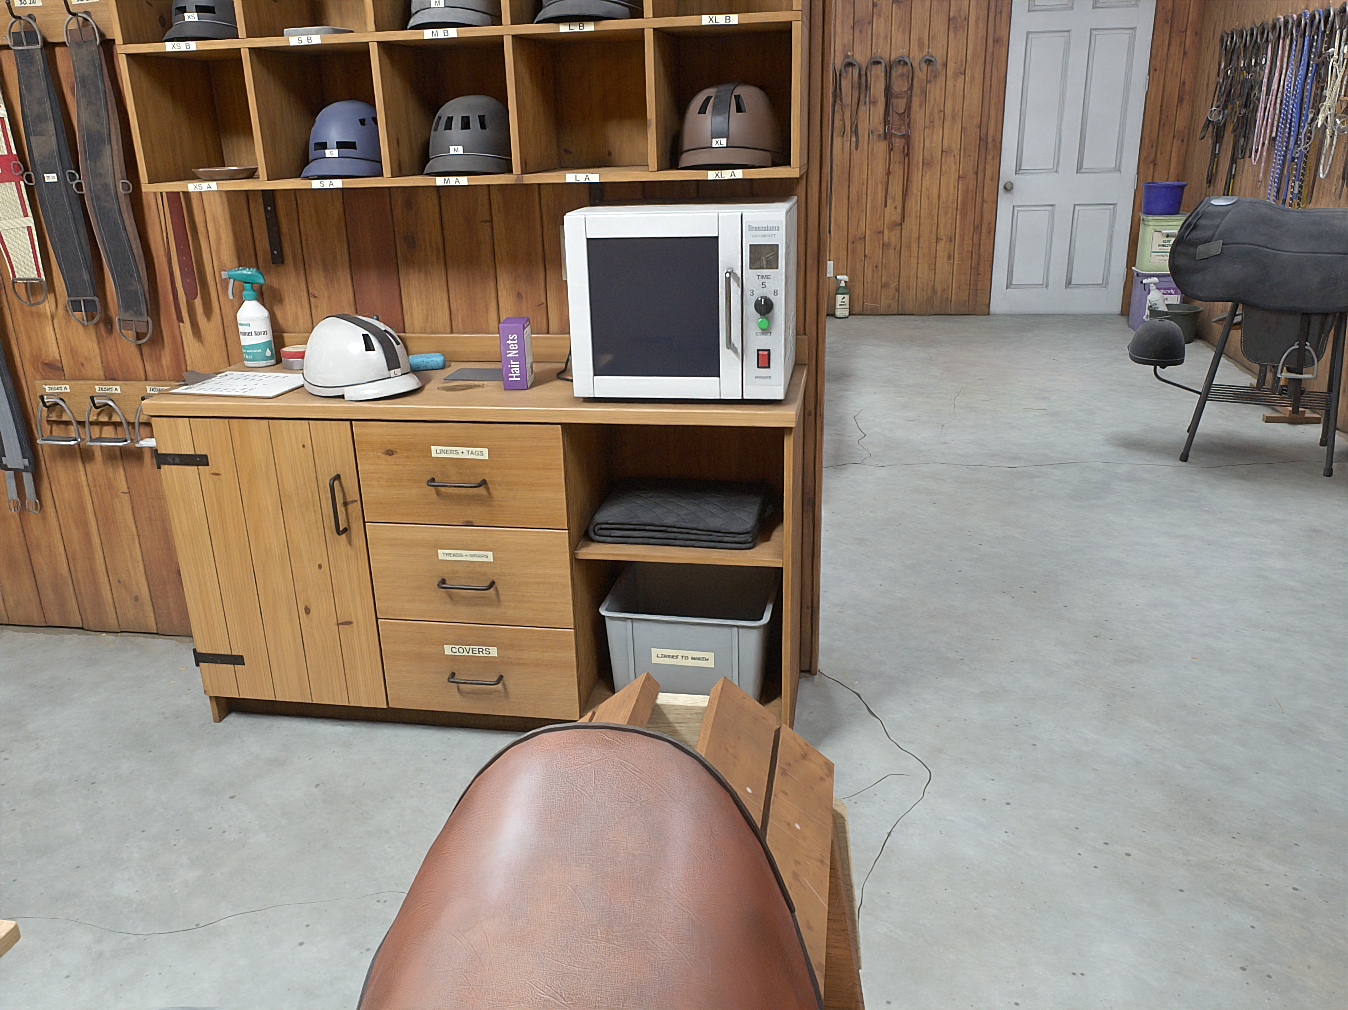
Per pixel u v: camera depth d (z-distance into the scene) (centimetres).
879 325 775.2
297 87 249.6
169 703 288.6
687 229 214.8
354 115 239.2
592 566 262.1
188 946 201.7
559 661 251.2
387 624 256.4
